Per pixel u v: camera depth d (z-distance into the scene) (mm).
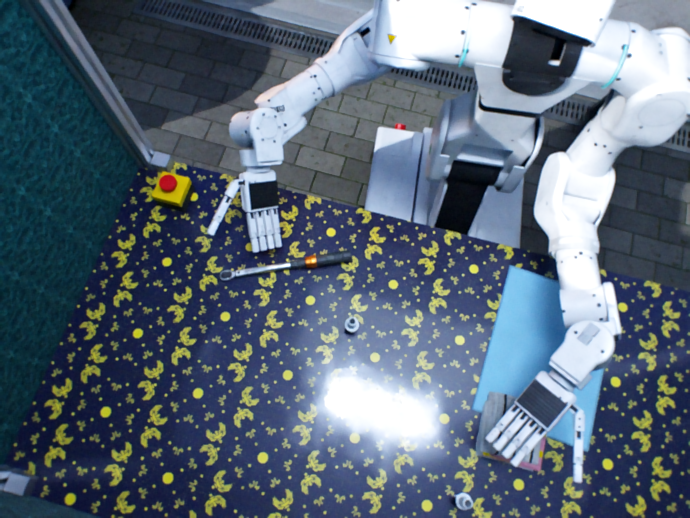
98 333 1158
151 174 1290
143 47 2370
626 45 812
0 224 888
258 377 1132
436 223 1468
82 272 1169
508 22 818
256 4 2462
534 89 888
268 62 2355
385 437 1096
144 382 1124
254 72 2337
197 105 2273
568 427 1105
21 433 1086
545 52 822
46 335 1097
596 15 712
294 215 1261
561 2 717
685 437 1106
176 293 1191
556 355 961
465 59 856
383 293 1200
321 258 1195
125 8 2442
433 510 1051
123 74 2320
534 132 1134
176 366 1137
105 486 1055
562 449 1094
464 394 1128
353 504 1052
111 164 1172
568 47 815
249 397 1118
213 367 1138
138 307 1179
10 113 848
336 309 1185
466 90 2324
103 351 1145
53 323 1110
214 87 2305
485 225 1696
